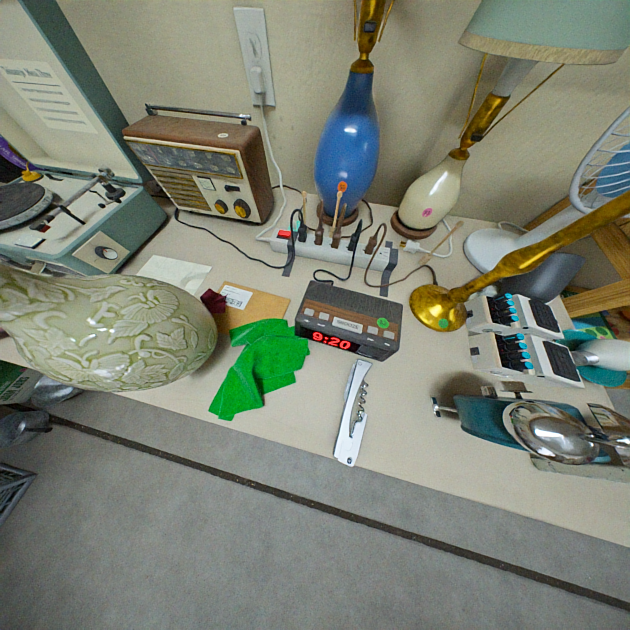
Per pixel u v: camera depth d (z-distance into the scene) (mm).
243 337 266
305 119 404
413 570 658
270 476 773
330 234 404
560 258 258
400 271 373
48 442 815
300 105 384
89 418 860
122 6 317
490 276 225
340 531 701
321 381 271
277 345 254
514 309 265
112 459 790
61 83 286
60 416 862
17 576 635
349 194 346
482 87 310
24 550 663
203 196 380
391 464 231
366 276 347
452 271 375
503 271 207
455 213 517
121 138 311
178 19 317
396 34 283
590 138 333
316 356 288
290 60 331
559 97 301
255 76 344
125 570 646
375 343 238
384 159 438
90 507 719
